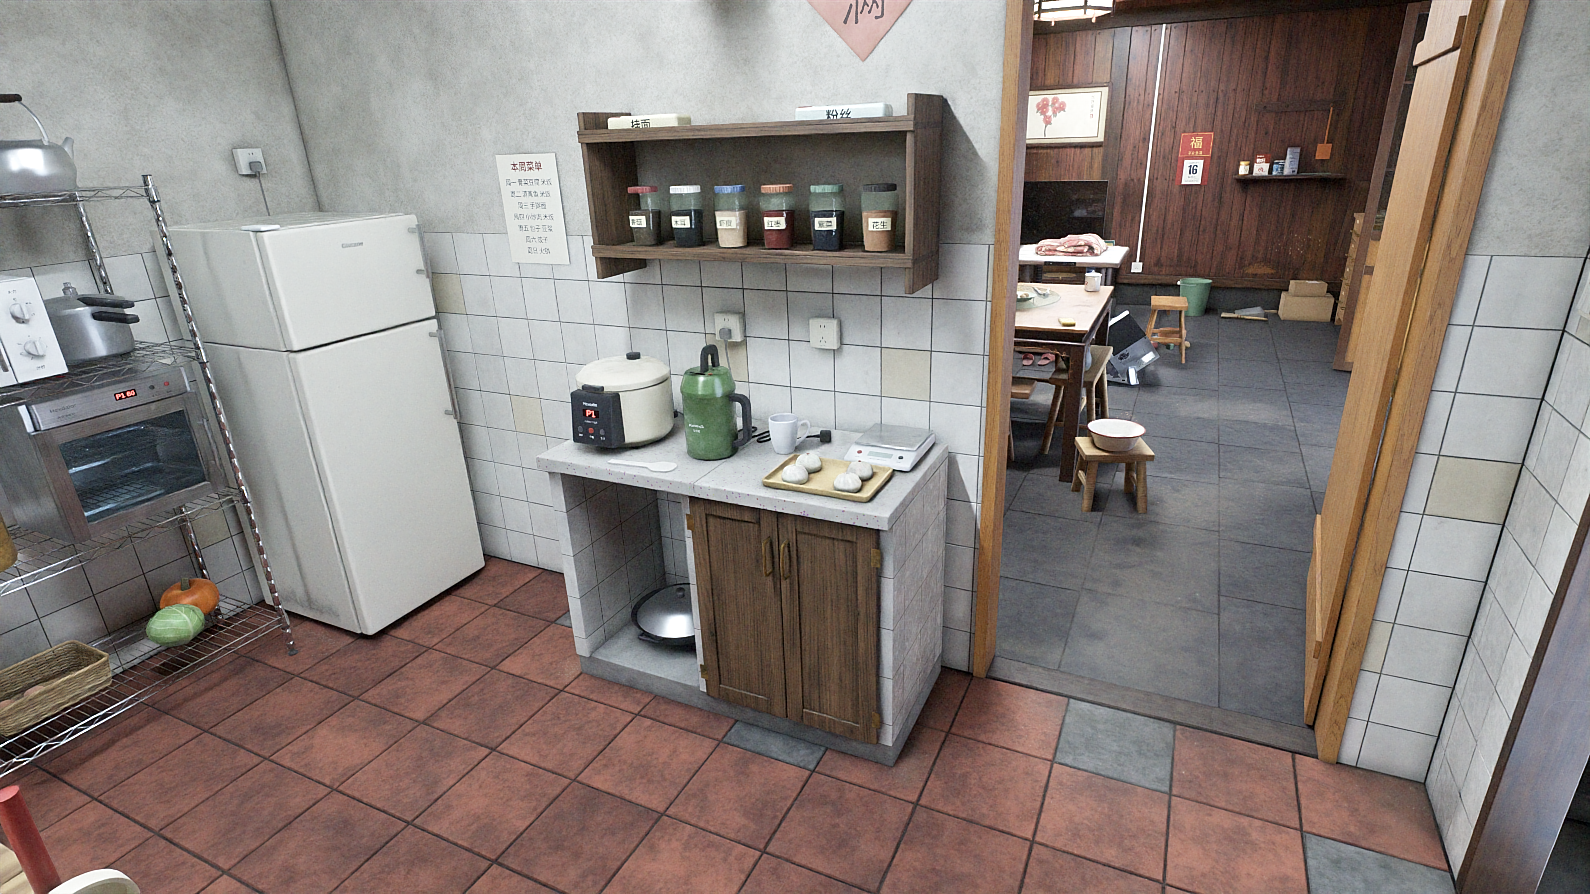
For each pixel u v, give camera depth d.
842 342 2.446
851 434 2.475
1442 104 1.830
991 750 2.317
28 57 2.406
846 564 2.071
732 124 2.101
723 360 2.656
